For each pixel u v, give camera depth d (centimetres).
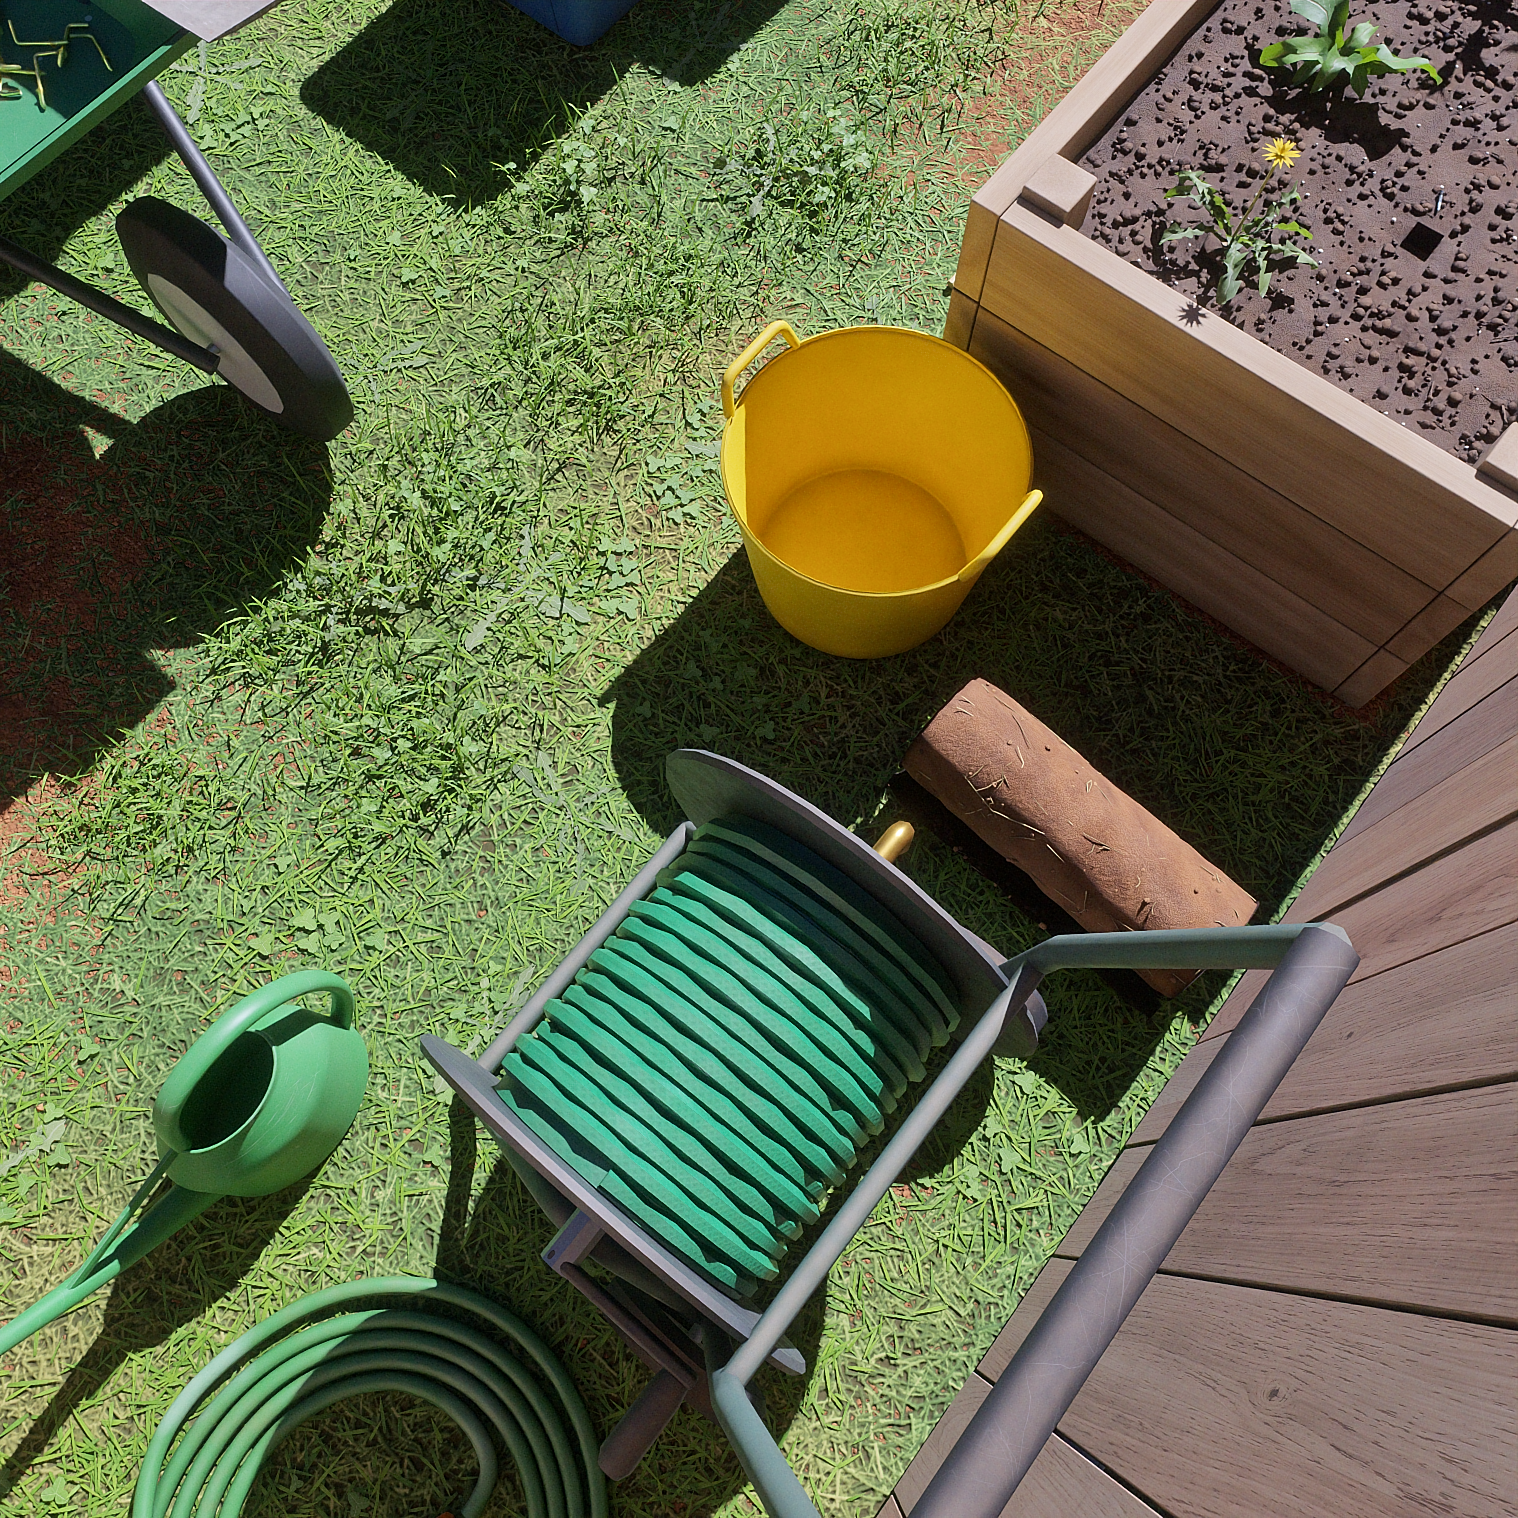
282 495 176.3
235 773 163.1
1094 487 163.7
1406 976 96.4
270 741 164.4
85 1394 139.8
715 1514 135.7
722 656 167.5
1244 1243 88.7
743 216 191.3
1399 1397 58.2
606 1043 102.1
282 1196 146.3
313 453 178.4
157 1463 134.9
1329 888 139.9
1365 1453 57.6
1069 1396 60.0
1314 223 144.1
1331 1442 60.8
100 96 124.7
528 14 202.8
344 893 157.6
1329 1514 56.9
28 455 178.5
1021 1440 59.0
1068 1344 60.3
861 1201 97.0
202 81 199.5
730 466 151.3
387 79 200.1
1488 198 144.8
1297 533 145.6
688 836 157.1
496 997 153.0
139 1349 141.4
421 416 180.2
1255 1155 99.7
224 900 157.7
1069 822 142.1
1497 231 143.4
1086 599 169.8
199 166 162.1
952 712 146.9
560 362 183.1
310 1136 138.4
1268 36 153.0
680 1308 123.4
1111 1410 90.3
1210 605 166.9
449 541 173.7
